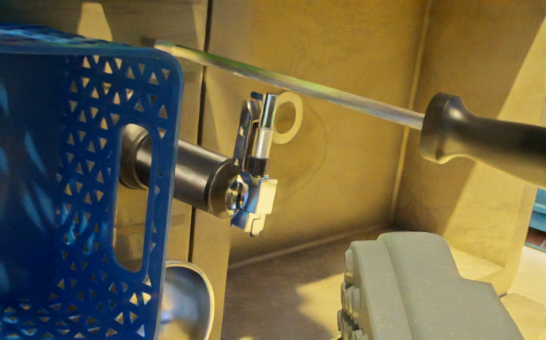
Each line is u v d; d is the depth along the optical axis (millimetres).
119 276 585
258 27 1000
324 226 1238
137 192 671
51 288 626
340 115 1176
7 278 599
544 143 433
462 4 1207
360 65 1171
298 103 1098
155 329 573
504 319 77
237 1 680
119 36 608
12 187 577
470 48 1214
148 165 618
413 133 1306
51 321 594
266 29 1011
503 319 77
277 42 1033
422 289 81
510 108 1194
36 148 581
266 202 580
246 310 1000
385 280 84
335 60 1127
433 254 88
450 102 465
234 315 983
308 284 1097
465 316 77
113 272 588
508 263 1257
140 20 616
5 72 544
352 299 87
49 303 616
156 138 536
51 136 586
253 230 585
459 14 1213
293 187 1153
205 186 584
